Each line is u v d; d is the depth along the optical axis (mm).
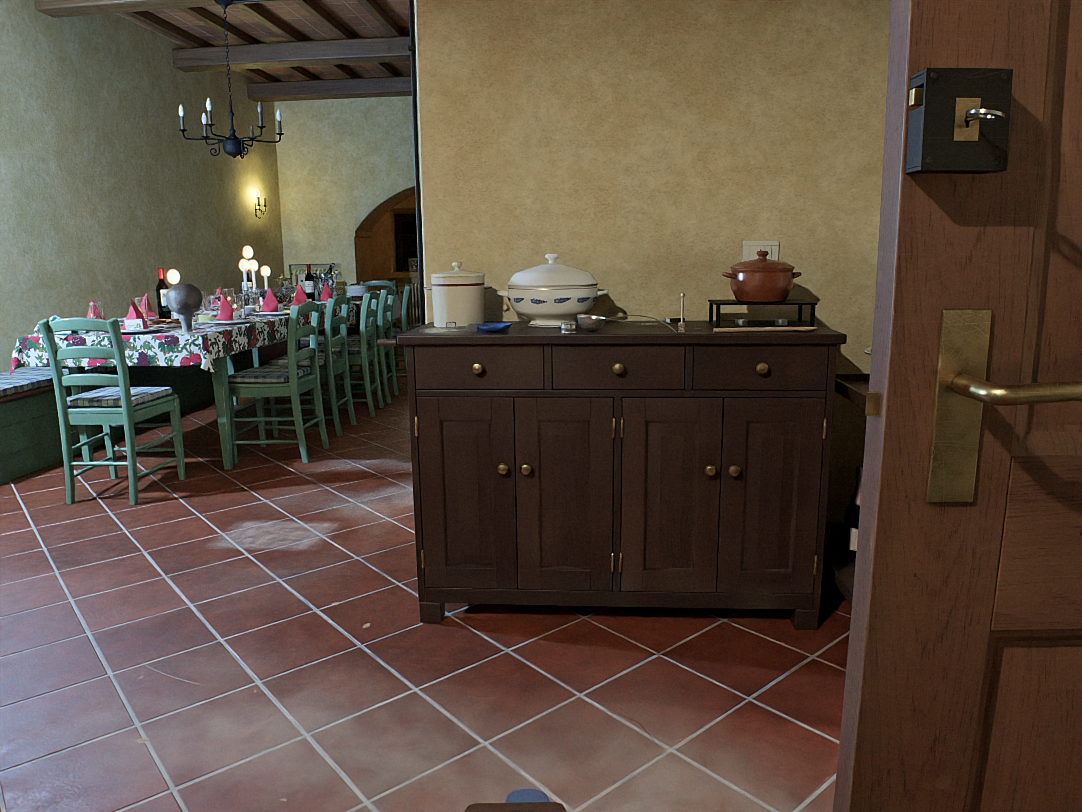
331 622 2381
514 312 2585
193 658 2157
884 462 622
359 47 6101
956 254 588
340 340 4897
